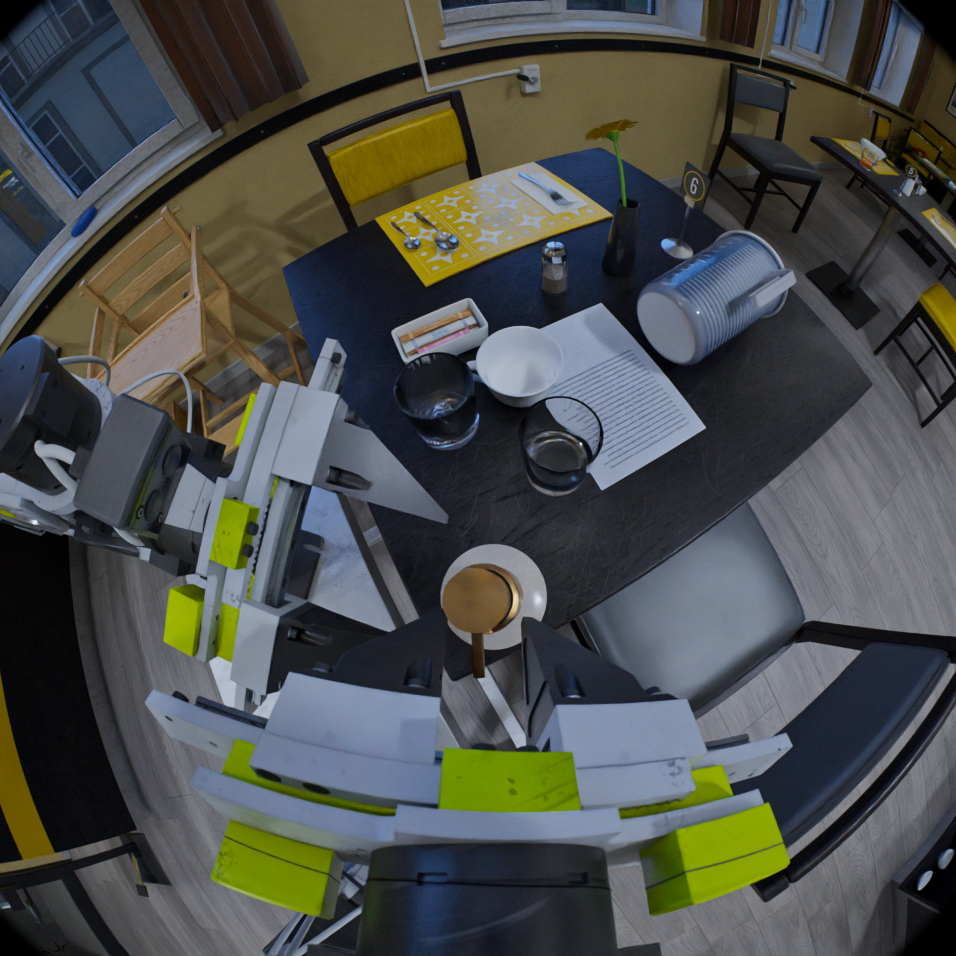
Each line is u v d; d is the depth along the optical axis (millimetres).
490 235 607
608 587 402
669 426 452
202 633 154
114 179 722
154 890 768
